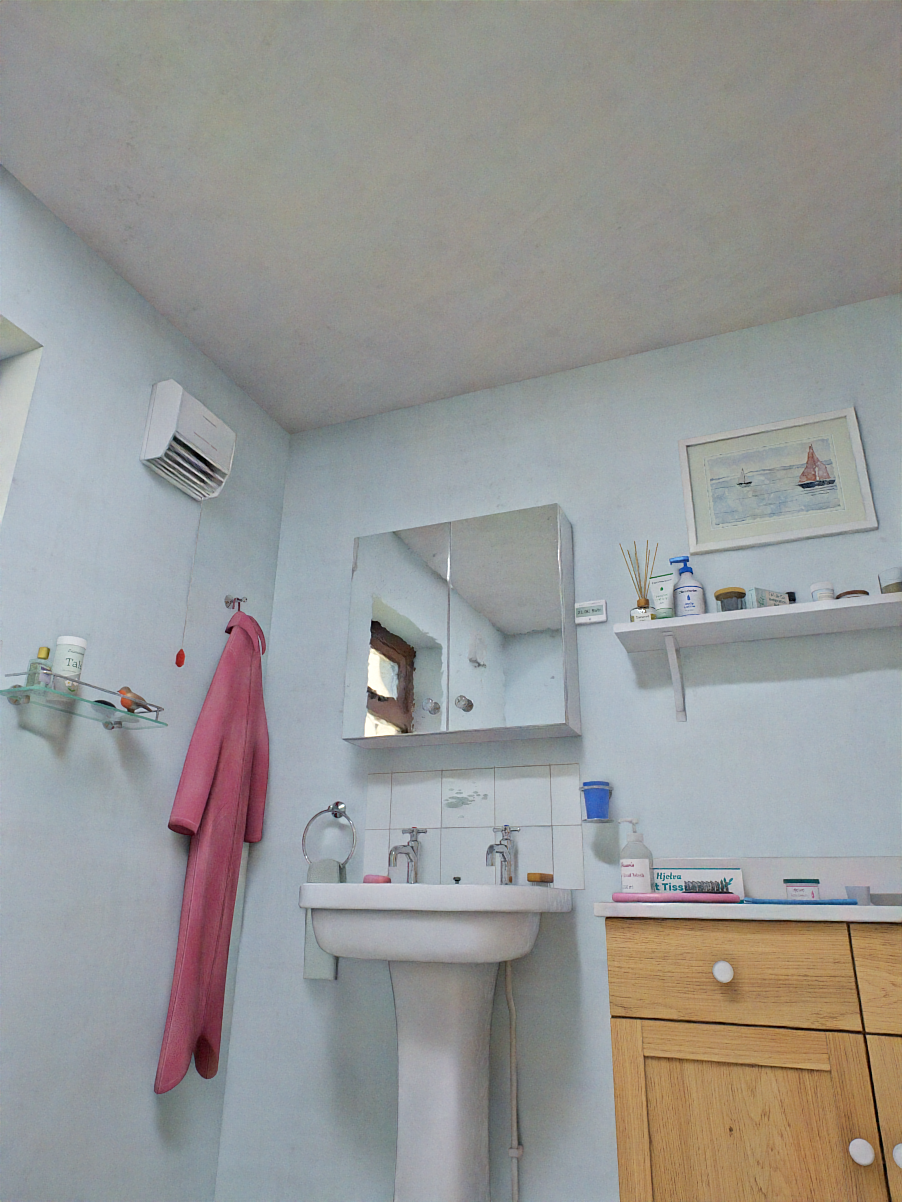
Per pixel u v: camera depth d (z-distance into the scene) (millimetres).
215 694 2126
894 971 1288
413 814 2139
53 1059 1631
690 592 1975
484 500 2401
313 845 2229
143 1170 1808
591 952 1860
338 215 1911
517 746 2099
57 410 1853
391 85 1606
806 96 1614
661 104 1635
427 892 1593
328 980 2081
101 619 1897
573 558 2222
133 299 2142
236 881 2110
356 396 2591
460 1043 1680
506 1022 1879
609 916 1466
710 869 1666
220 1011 1974
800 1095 1287
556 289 2129
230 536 2411
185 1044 1858
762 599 1850
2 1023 1538
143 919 1902
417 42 1525
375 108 1653
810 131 1686
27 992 1596
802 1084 1291
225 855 2055
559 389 2433
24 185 1845
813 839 1764
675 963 1413
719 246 1982
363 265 2059
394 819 2155
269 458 2666
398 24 1495
